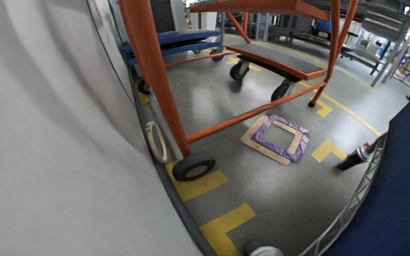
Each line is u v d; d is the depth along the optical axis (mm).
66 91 84
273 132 506
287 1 166
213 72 918
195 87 771
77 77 110
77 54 117
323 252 76
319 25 1917
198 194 354
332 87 780
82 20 140
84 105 112
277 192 341
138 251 64
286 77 515
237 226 282
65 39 88
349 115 559
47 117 55
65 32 87
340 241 68
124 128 231
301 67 438
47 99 58
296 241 228
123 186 117
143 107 659
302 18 1746
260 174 388
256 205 320
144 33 103
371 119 527
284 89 531
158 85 157
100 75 196
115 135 170
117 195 96
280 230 259
